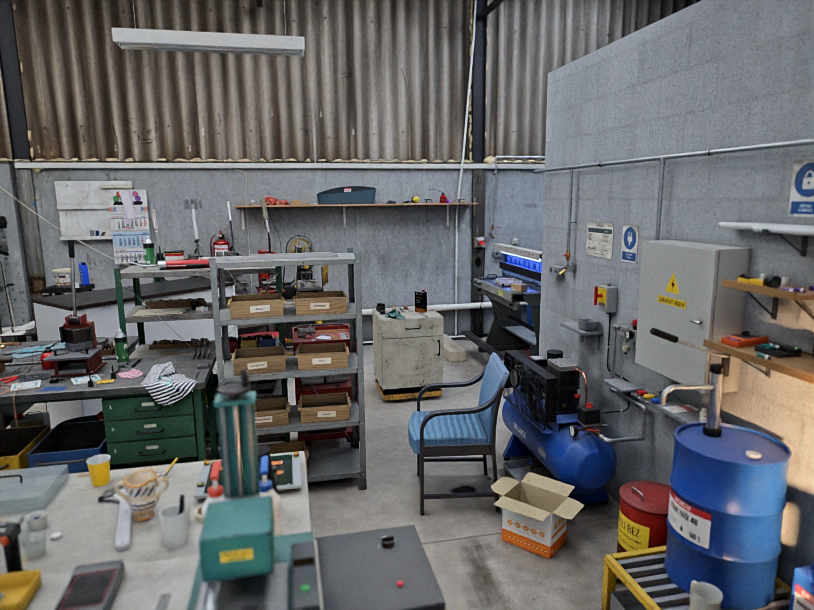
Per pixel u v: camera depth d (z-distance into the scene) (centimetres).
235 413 145.0
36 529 180.7
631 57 311.8
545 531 291.7
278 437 393.3
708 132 258.5
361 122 681.6
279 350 365.1
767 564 211.9
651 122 297.7
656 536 261.3
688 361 253.6
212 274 321.8
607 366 348.0
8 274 617.2
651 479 312.5
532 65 716.9
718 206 254.8
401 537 189.1
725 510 208.8
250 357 361.3
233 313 331.2
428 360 515.3
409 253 717.3
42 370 334.9
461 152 714.0
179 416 315.5
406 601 159.1
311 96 663.9
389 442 434.6
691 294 249.6
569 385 344.4
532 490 315.9
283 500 197.6
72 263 330.3
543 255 429.9
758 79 230.3
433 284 731.1
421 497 331.7
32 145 613.3
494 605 260.2
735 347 221.3
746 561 209.7
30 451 308.3
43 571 160.9
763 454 213.6
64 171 620.1
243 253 674.8
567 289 395.7
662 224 293.0
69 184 620.7
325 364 348.8
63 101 612.2
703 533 214.9
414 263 721.0
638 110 308.0
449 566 288.0
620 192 328.1
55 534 176.9
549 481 316.4
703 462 211.7
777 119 222.4
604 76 338.4
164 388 306.4
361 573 171.2
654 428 307.7
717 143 253.5
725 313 240.5
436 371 518.8
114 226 633.8
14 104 602.0
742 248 237.2
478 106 706.4
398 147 698.0
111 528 181.7
